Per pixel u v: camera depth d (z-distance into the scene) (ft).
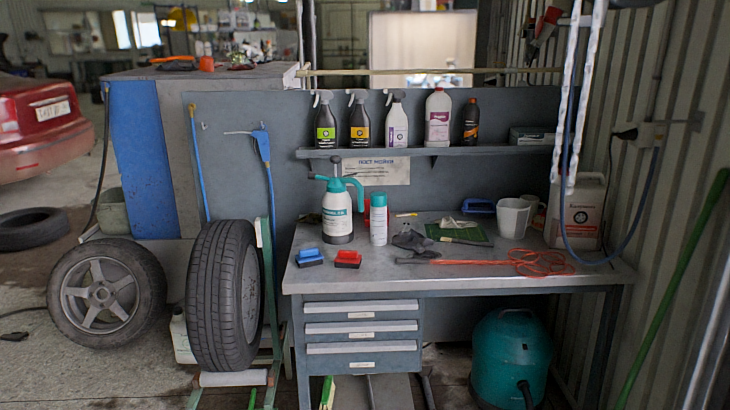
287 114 6.436
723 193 4.106
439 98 6.115
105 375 7.806
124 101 7.771
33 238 12.265
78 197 16.088
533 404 6.168
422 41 20.389
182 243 8.743
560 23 4.558
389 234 6.263
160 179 8.280
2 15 39.187
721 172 4.062
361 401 6.552
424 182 6.877
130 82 7.666
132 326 8.104
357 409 6.416
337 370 5.655
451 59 18.239
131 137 7.991
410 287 5.156
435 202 6.999
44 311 9.597
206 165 6.647
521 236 6.072
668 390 4.895
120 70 42.100
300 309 5.314
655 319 4.563
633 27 5.328
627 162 5.501
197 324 5.198
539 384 6.574
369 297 5.310
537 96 6.490
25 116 13.730
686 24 4.515
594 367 5.850
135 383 7.624
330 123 6.178
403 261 5.440
